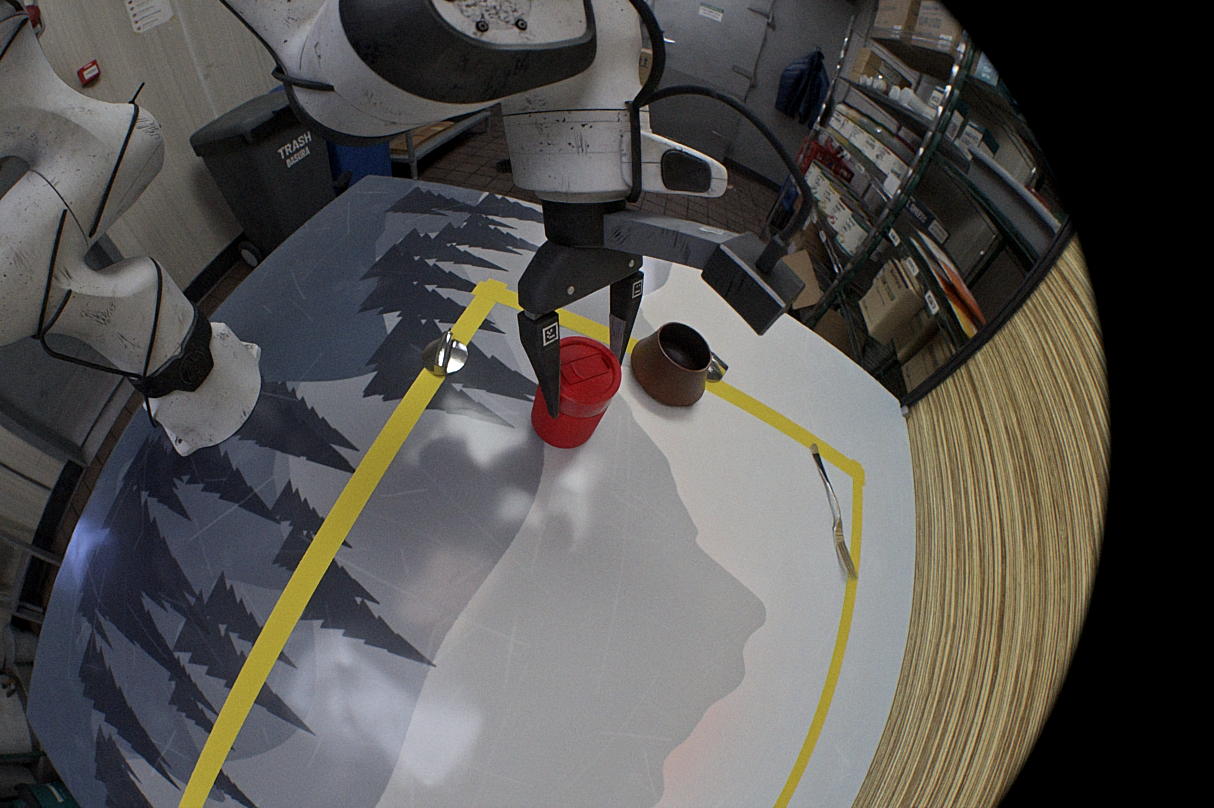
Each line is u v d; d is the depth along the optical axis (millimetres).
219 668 294
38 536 963
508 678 297
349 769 255
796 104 1345
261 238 1503
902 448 361
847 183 999
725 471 370
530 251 530
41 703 213
